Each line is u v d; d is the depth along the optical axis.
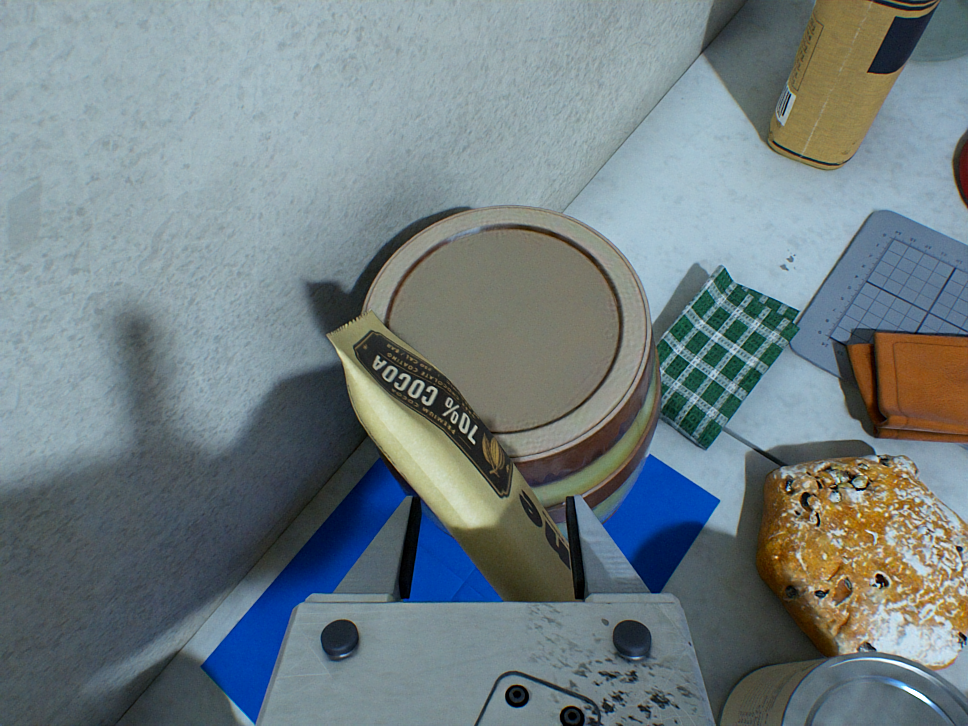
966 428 0.375
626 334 0.261
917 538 0.340
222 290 0.260
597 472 0.273
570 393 0.255
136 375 0.248
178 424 0.282
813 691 0.255
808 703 0.254
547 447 0.244
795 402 0.414
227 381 0.292
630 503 0.397
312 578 0.397
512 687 0.104
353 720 0.100
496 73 0.329
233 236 0.250
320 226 0.286
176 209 0.223
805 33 0.423
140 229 0.216
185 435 0.289
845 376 0.415
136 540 0.301
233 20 0.203
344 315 0.338
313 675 0.107
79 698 0.333
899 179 0.477
